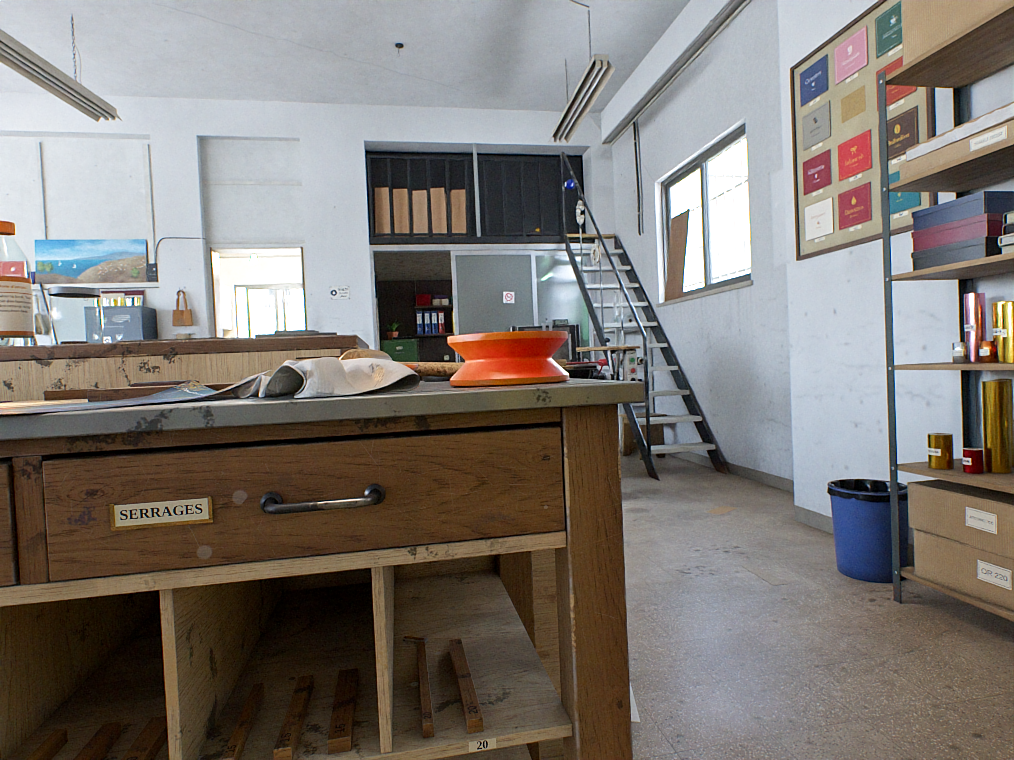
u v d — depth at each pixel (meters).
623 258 6.435
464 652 0.813
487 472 0.632
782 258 3.901
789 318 3.246
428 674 0.790
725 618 2.096
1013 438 2.017
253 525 0.589
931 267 2.009
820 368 3.027
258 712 0.719
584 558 0.652
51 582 0.561
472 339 0.687
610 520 0.657
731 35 4.344
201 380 1.158
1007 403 1.919
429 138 6.362
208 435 0.584
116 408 0.567
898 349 2.552
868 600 2.192
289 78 5.607
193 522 0.577
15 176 5.774
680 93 5.131
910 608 2.109
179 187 5.911
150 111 5.852
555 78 5.846
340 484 0.604
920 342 2.443
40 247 5.790
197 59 5.200
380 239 6.270
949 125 2.271
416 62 5.420
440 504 0.623
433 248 6.382
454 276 6.442
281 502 0.591
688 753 1.393
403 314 8.592
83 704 0.755
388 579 0.795
